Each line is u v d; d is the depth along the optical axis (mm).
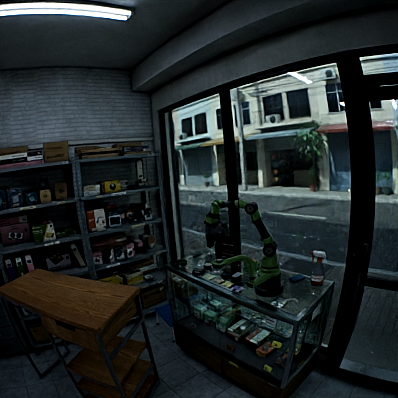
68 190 2418
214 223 1464
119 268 2825
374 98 1029
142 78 2563
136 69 2654
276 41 1514
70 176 2424
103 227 2289
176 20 1714
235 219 2186
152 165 3054
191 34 1834
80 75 2372
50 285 1465
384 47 929
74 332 1074
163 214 2660
